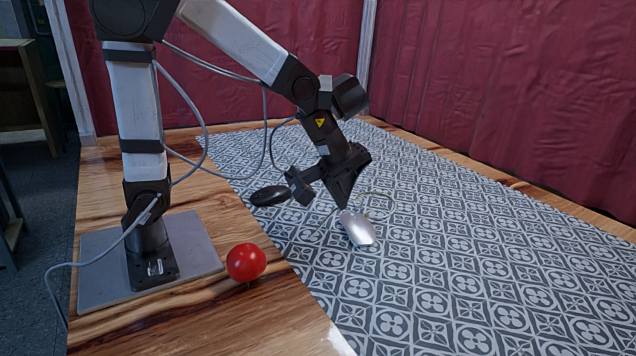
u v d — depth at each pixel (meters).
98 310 0.469
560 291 0.568
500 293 0.554
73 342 0.421
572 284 0.586
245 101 1.295
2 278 1.618
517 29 0.924
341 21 1.359
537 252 0.665
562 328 0.496
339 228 0.694
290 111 1.409
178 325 0.457
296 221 0.707
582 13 0.800
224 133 1.173
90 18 0.937
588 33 0.793
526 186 0.950
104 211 0.691
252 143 1.104
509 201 0.857
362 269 0.585
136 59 0.417
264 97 0.563
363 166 0.620
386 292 0.539
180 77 1.137
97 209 0.695
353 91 0.562
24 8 2.924
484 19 1.002
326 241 0.651
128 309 0.474
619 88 0.767
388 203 0.804
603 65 0.793
